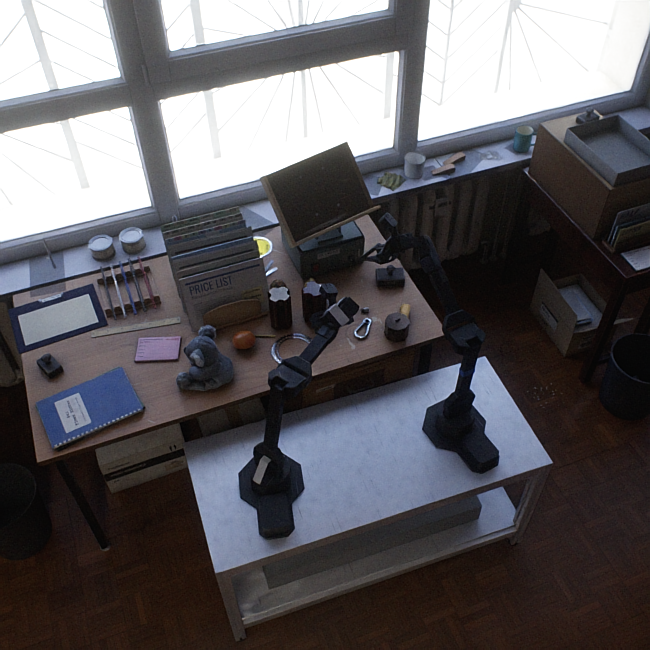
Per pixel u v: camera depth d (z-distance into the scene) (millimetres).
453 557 2803
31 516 2670
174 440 2911
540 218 3744
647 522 2890
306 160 2657
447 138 3276
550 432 3174
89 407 2385
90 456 3120
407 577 2753
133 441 2911
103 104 2562
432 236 3648
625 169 2859
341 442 2453
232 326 2636
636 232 2888
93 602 2703
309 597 2566
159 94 2613
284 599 2551
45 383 2473
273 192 2633
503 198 3609
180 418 2376
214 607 2686
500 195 3714
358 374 2646
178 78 2576
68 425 2339
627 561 2785
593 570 2763
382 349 2556
